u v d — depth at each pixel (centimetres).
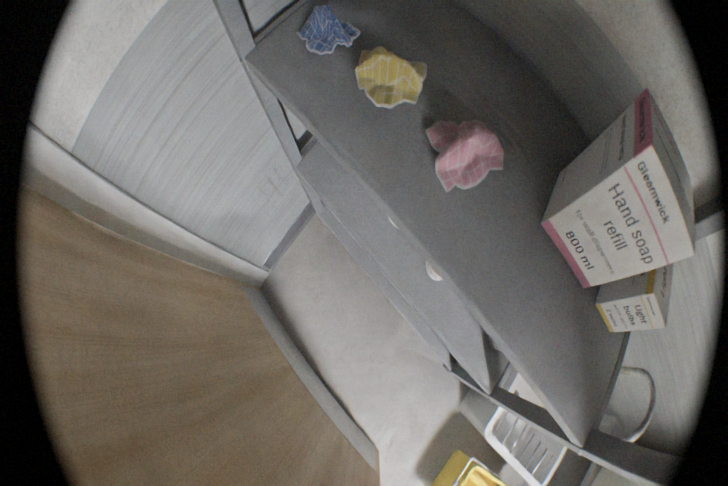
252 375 61.0
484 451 99.9
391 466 100.4
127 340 26.0
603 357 25.1
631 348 45.4
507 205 29.9
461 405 103.4
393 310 115.4
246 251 92.1
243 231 83.3
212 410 37.7
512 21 33.9
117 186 31.0
